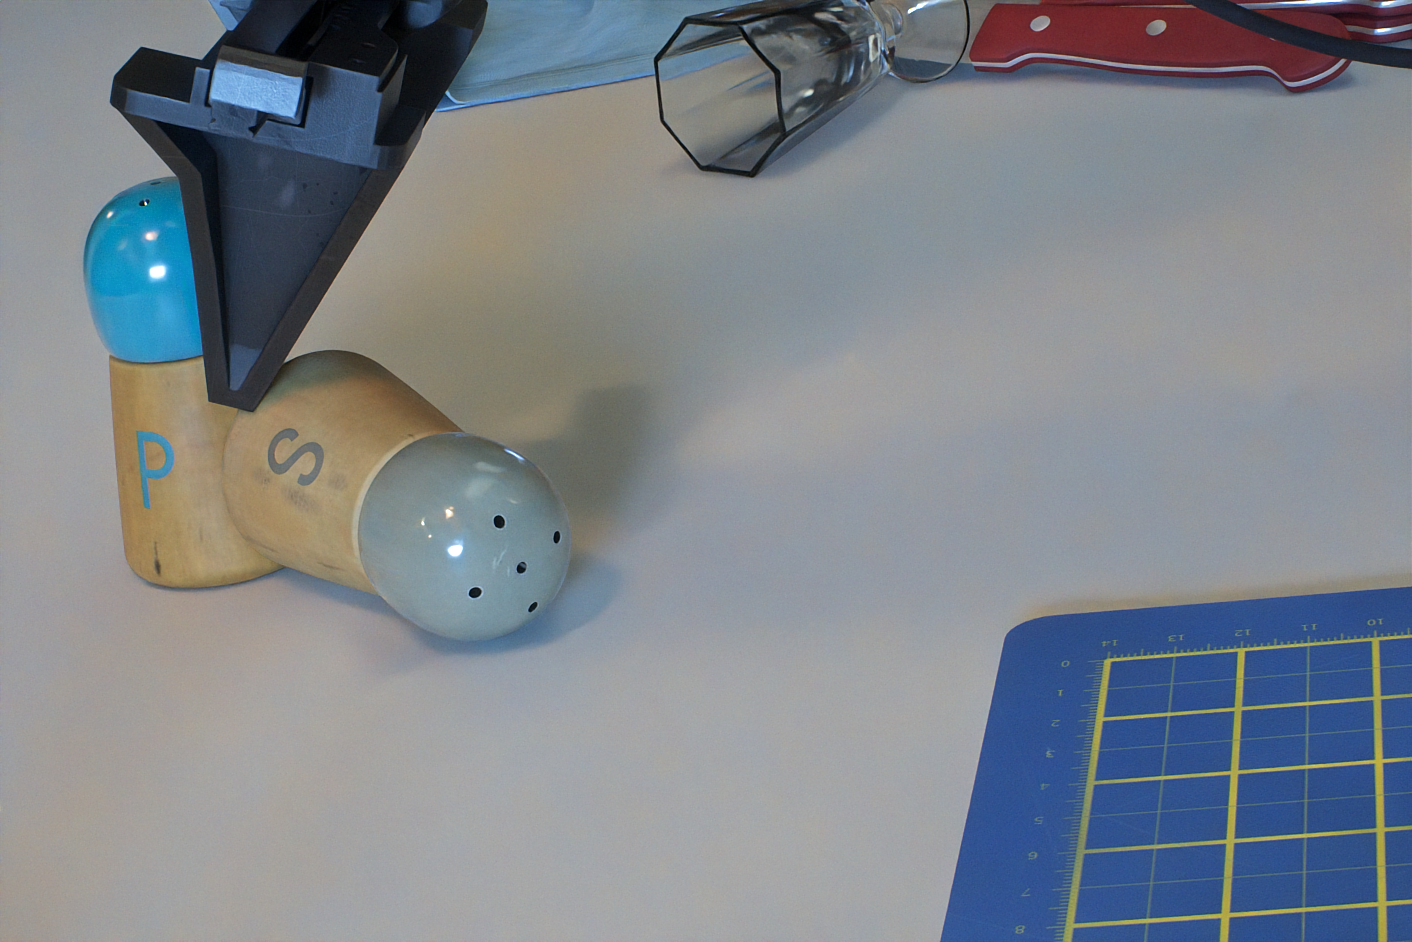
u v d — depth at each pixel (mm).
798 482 754
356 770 647
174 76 673
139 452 742
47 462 851
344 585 721
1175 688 617
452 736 655
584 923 574
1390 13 1014
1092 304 837
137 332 731
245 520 728
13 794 661
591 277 924
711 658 671
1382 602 637
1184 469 725
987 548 701
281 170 693
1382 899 531
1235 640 632
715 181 995
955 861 574
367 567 691
